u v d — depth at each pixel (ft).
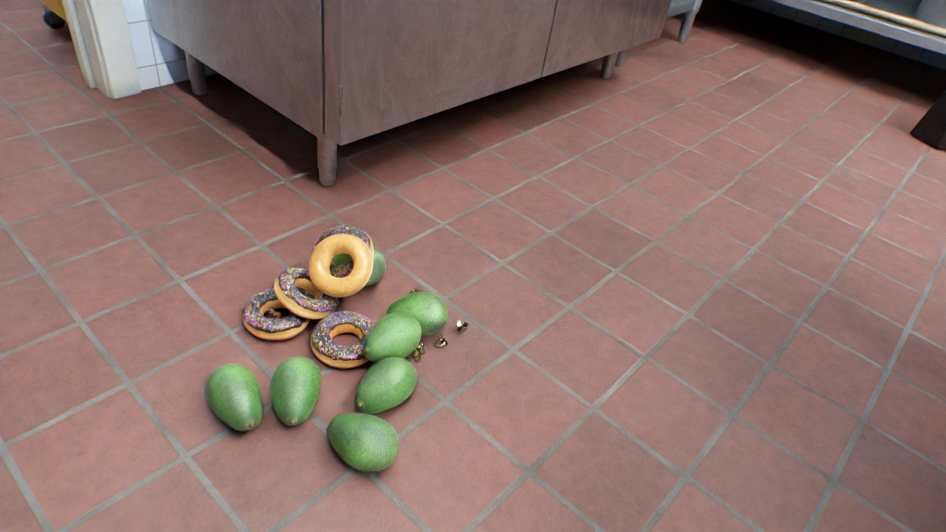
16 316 3.051
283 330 3.085
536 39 4.618
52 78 5.058
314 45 3.465
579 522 2.564
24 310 3.088
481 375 3.131
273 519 2.416
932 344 3.756
